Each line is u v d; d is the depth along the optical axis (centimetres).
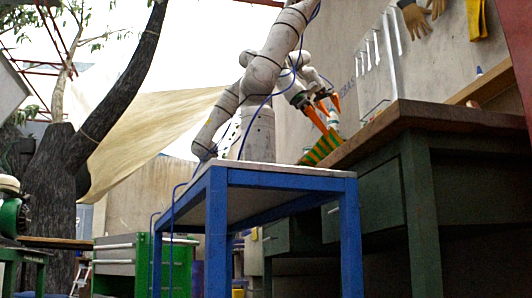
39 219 528.1
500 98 130.8
